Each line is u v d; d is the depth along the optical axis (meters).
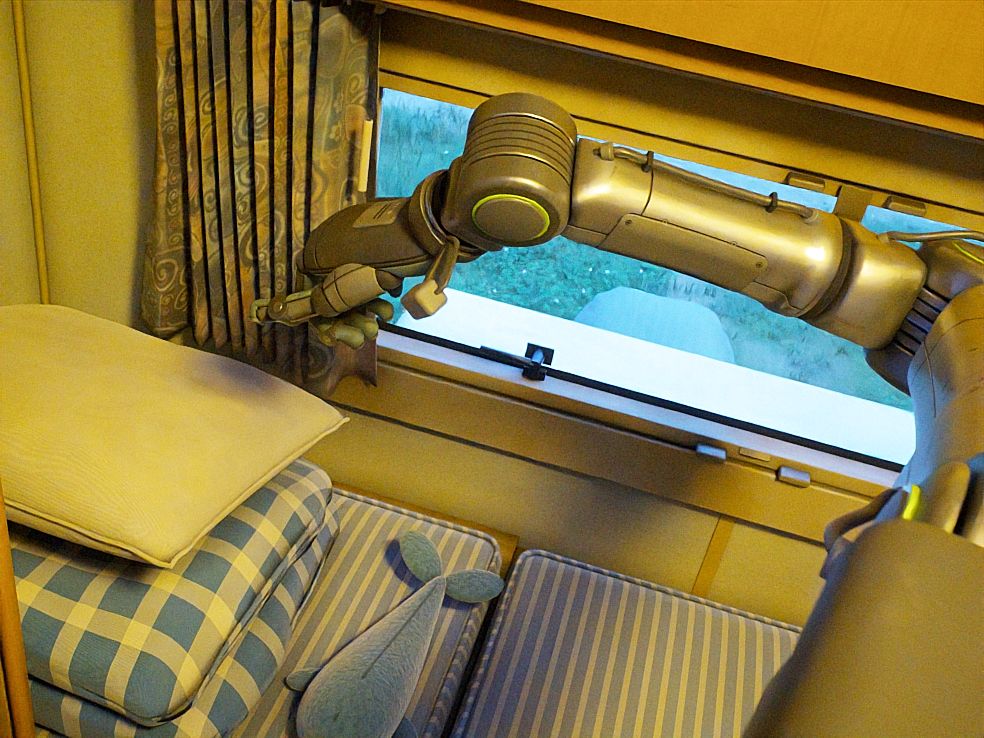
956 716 0.158
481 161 0.600
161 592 0.930
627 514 1.423
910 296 0.652
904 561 0.190
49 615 0.904
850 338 0.669
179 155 1.230
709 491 1.333
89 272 1.451
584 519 1.447
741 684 1.182
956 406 0.404
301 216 1.201
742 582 1.431
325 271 0.726
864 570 0.189
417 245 0.681
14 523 0.982
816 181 1.089
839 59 0.885
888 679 0.162
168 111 1.176
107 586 0.926
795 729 0.155
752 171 1.118
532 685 1.135
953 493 0.288
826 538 0.338
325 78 1.088
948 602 0.181
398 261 0.691
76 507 0.848
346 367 1.362
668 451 1.318
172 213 1.266
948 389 0.490
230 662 0.987
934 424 0.416
